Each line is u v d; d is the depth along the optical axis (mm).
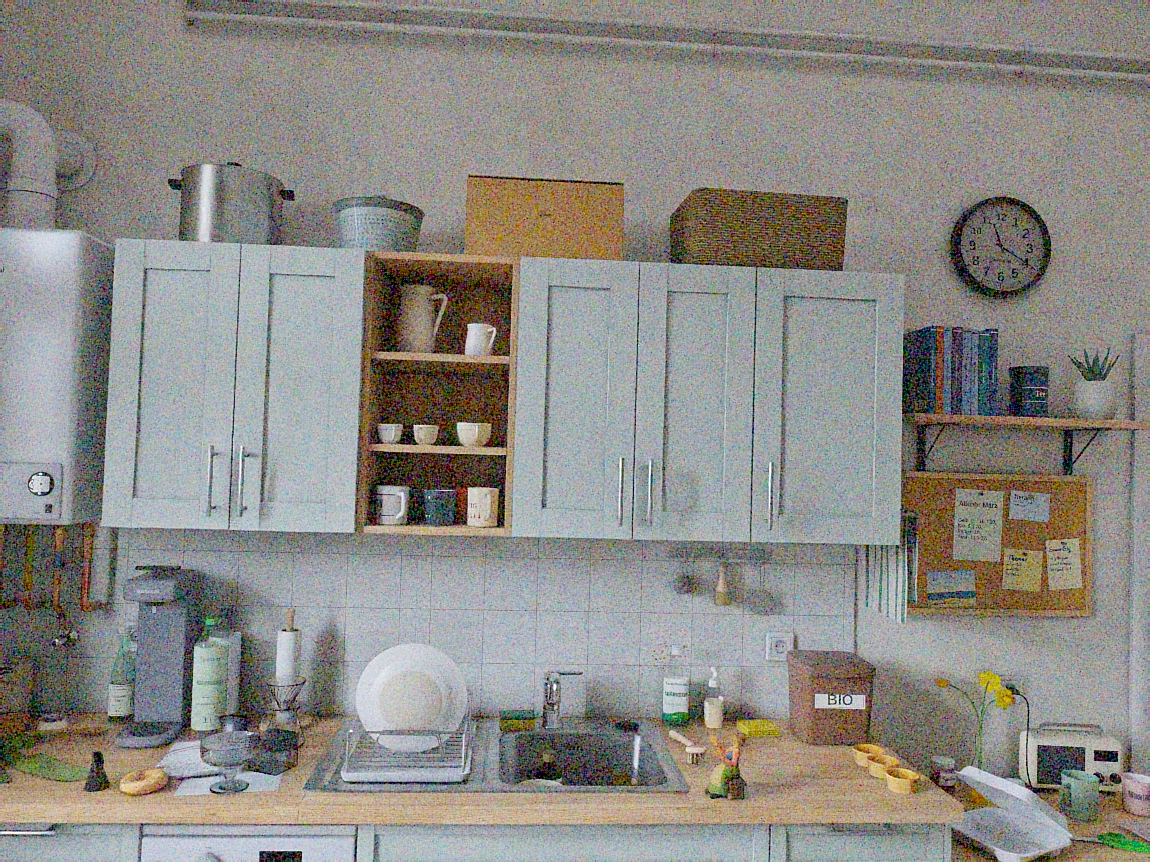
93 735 2132
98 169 2368
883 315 2165
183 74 2393
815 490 2146
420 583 2387
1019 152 2564
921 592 2489
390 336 2399
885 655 2484
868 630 2483
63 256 2038
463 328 2415
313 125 2415
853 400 2160
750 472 2127
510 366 2113
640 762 2250
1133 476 2547
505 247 2132
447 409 2404
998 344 2540
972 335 2326
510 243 2133
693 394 2131
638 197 2476
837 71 2531
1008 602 2507
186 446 2039
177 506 2025
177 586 2112
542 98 2465
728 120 2502
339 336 2065
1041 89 2576
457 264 2145
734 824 1856
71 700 2310
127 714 2244
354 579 2374
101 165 2369
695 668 2435
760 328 2141
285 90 2413
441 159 2438
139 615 2187
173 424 2038
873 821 1837
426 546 2392
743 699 2442
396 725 1968
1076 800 2203
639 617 2428
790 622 2459
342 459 2056
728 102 2504
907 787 1908
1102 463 2551
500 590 2402
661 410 2116
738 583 2452
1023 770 2421
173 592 2099
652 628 2430
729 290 2138
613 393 2109
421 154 2434
